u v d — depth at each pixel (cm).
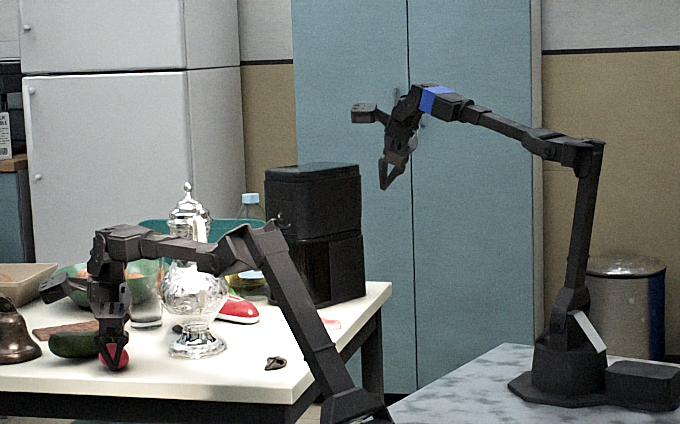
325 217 217.1
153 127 377.2
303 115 379.0
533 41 365.1
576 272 193.9
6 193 395.7
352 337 205.4
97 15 376.3
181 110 373.8
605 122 400.7
